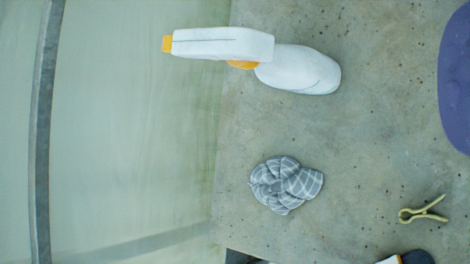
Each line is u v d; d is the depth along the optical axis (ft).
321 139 1.594
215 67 3.094
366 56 1.474
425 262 1.303
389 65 1.419
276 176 1.659
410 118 1.375
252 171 1.757
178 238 2.962
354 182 1.510
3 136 1.668
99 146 2.230
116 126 2.330
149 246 2.689
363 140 1.489
